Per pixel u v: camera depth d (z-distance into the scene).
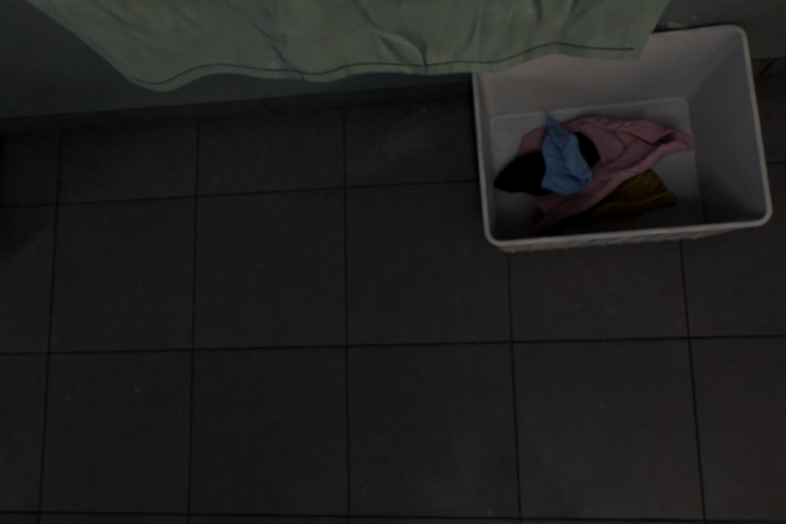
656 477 1.147
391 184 1.295
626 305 1.196
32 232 1.390
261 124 1.350
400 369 1.238
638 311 1.191
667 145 1.114
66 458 1.307
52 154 1.410
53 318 1.355
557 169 1.170
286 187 1.323
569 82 1.163
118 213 1.368
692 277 1.186
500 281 1.234
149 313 1.326
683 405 1.157
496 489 1.182
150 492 1.273
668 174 1.214
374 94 1.264
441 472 1.200
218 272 1.318
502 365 1.212
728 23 1.031
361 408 1.238
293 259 1.299
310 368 1.263
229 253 1.320
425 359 1.234
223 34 0.582
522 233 1.237
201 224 1.338
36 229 1.390
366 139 1.313
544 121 1.262
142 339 1.321
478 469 1.191
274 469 1.245
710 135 1.144
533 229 1.196
